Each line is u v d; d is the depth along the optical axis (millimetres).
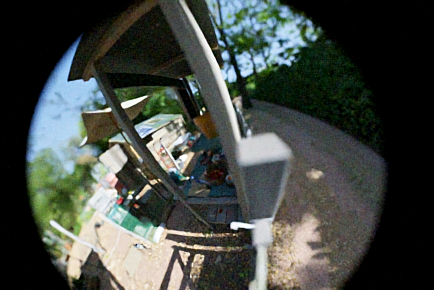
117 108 349
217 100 270
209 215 1090
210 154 1109
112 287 632
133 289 671
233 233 1108
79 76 190
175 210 1809
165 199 1863
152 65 560
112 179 2806
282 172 194
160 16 135
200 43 160
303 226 729
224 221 963
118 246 1397
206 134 489
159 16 133
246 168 212
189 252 1091
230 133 335
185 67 844
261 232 214
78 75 179
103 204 1396
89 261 1066
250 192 264
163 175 623
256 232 220
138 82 496
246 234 1046
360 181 514
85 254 1187
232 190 681
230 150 380
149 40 261
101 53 155
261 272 157
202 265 892
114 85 340
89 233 1975
